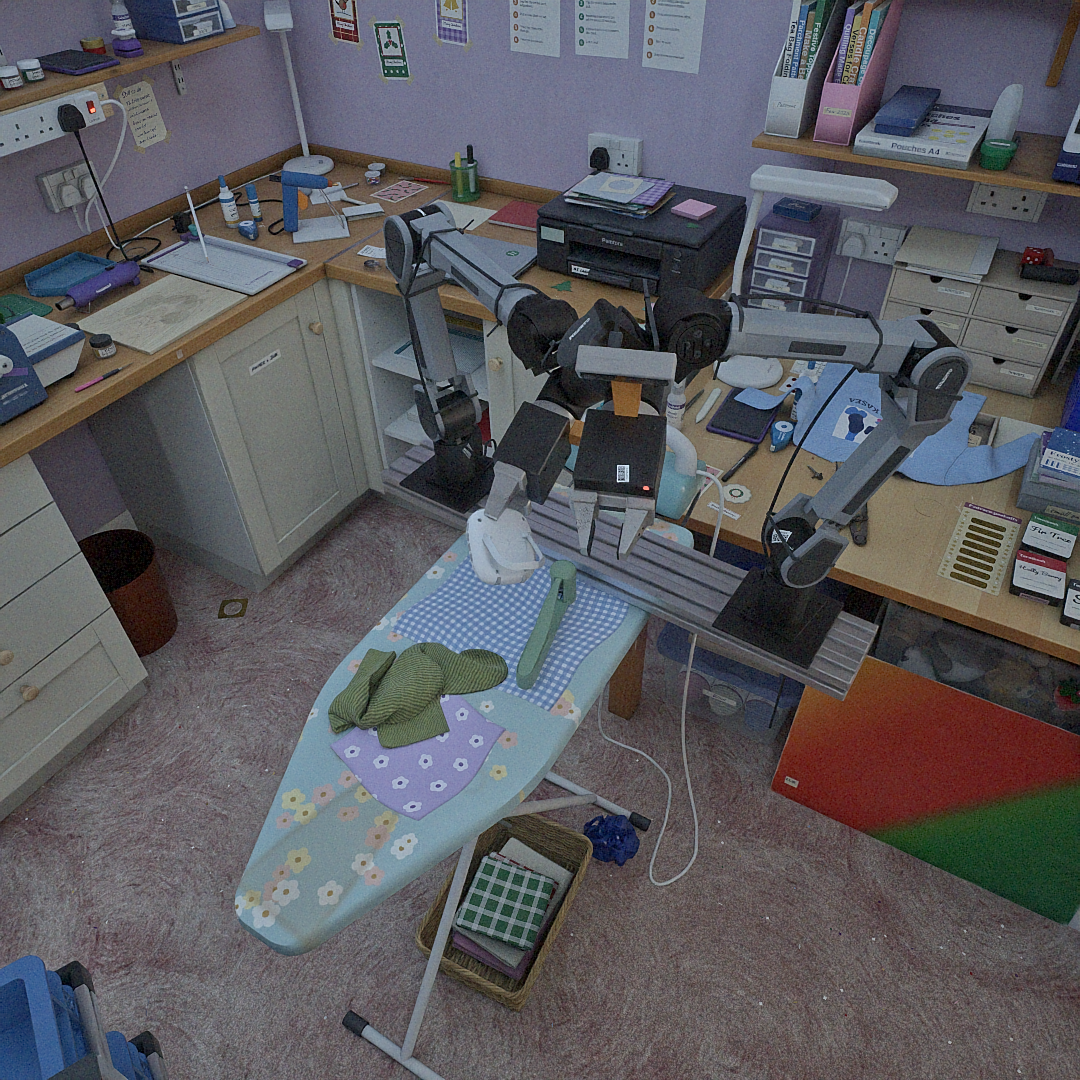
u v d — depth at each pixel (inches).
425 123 96.94
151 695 87.82
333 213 93.81
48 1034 24.96
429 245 42.76
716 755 80.87
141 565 93.69
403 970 66.98
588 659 45.84
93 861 74.40
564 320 38.80
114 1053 31.03
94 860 74.46
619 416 32.40
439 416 50.27
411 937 68.87
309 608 96.51
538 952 67.55
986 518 61.13
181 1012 65.07
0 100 67.97
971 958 66.62
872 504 62.62
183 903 71.41
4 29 74.51
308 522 98.05
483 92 90.81
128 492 100.11
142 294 79.21
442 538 104.84
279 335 84.51
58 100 70.99
